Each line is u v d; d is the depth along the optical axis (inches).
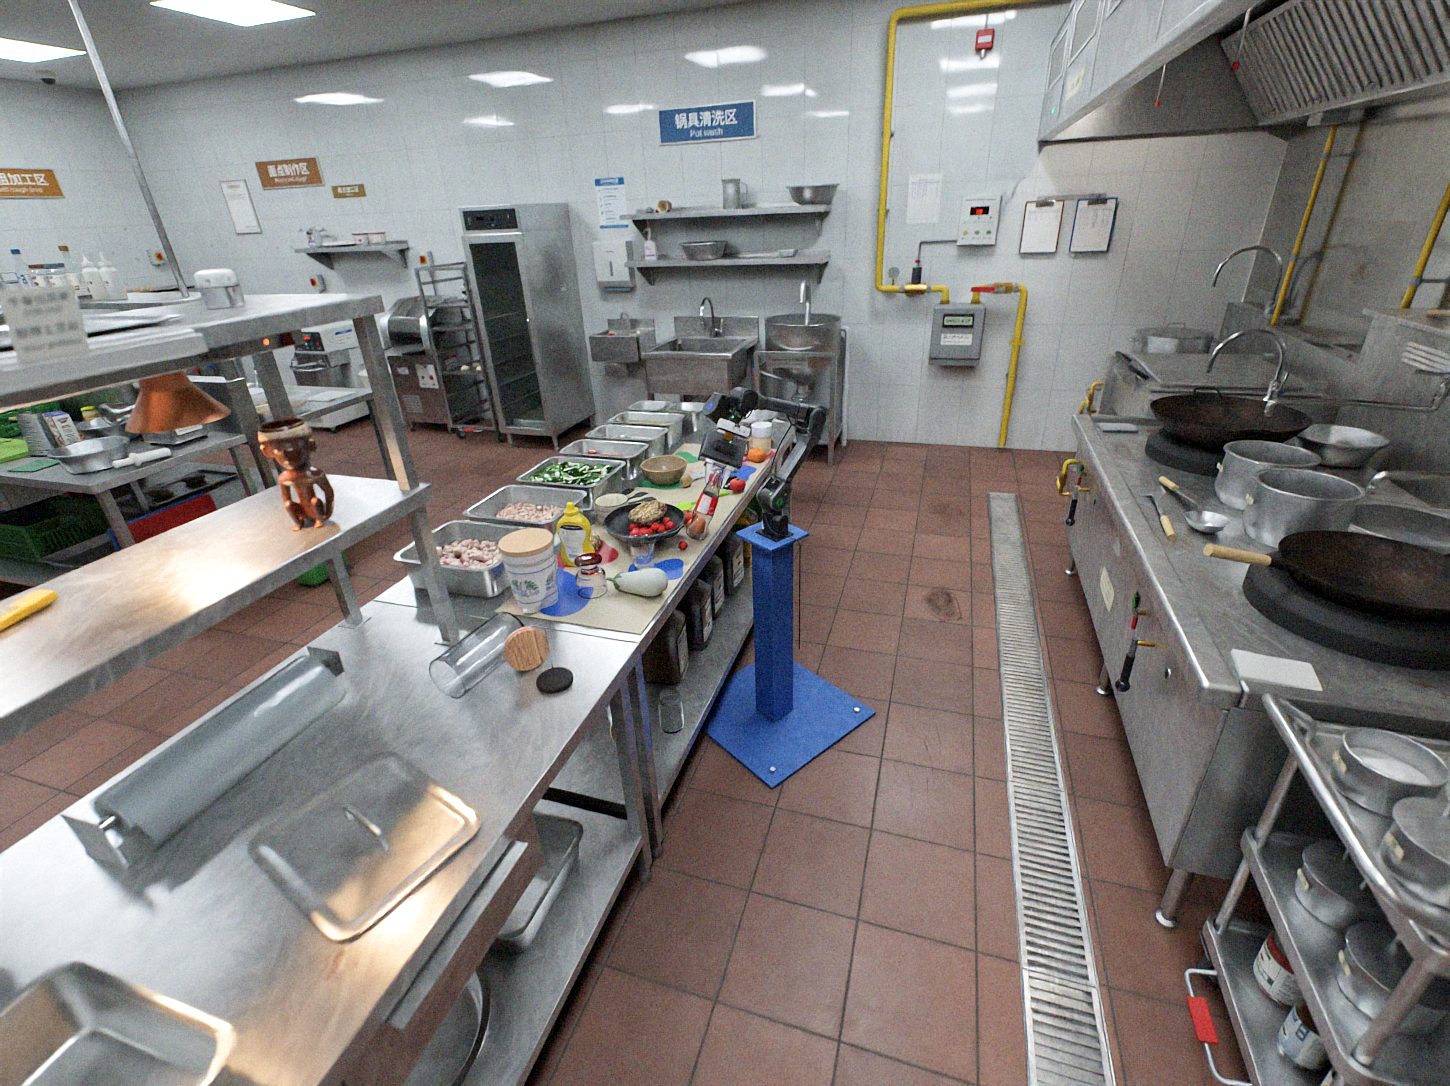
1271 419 100.24
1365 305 114.61
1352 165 122.83
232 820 45.65
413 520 58.01
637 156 193.06
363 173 221.98
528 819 47.43
